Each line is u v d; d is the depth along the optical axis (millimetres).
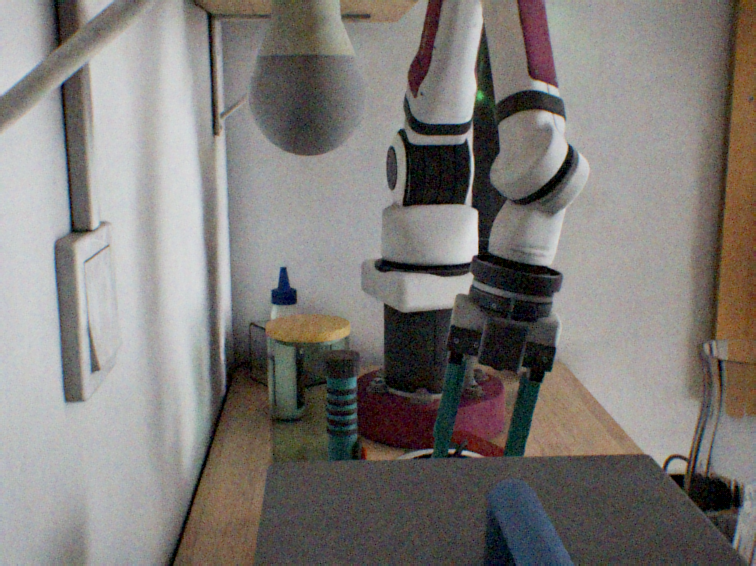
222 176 1211
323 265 1296
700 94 1278
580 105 1272
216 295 1124
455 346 723
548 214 700
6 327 386
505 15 726
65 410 470
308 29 462
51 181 452
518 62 713
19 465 400
